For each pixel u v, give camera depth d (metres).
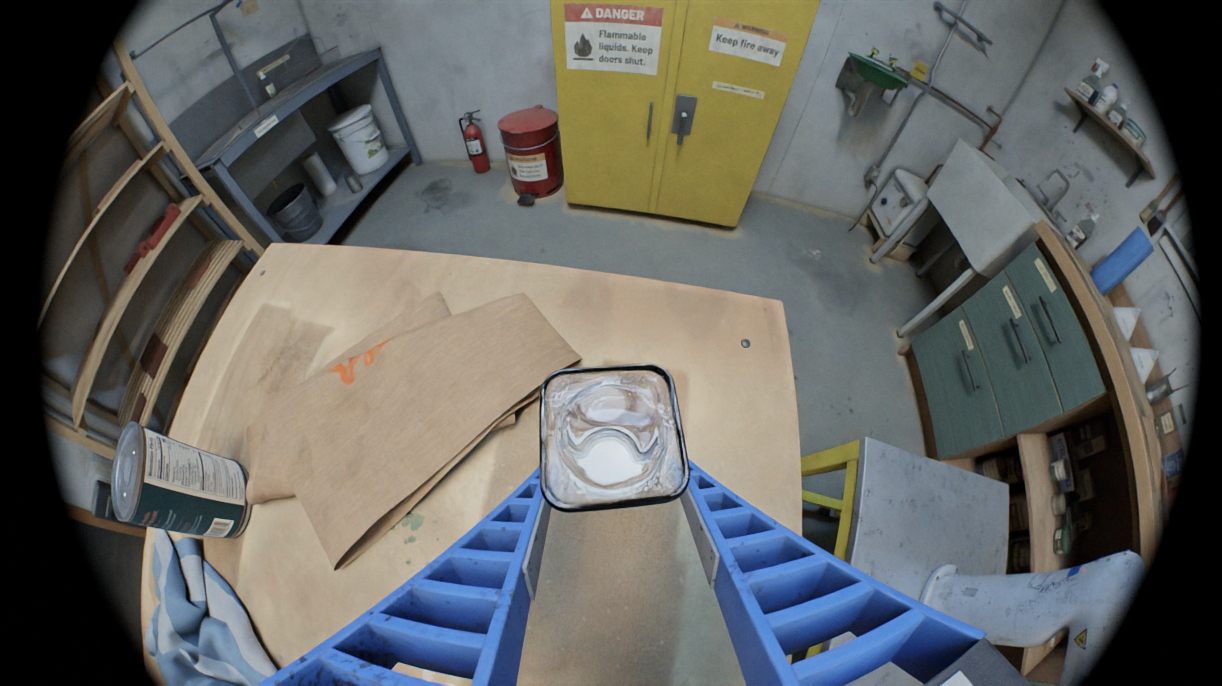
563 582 0.142
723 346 0.222
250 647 0.065
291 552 0.123
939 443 0.868
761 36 0.743
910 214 1.207
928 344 1.019
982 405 0.703
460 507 0.158
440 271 0.247
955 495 0.316
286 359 0.194
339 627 0.106
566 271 0.251
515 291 0.238
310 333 0.209
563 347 0.202
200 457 0.100
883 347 1.237
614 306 0.235
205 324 0.855
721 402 0.200
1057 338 0.417
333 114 1.389
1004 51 0.534
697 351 0.219
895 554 0.285
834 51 0.974
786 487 0.171
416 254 0.257
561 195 1.647
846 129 1.281
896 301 1.395
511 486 0.167
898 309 1.367
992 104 0.786
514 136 1.301
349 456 0.155
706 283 1.365
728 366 0.214
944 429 0.859
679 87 0.960
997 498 0.300
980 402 0.715
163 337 0.524
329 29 0.952
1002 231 0.664
